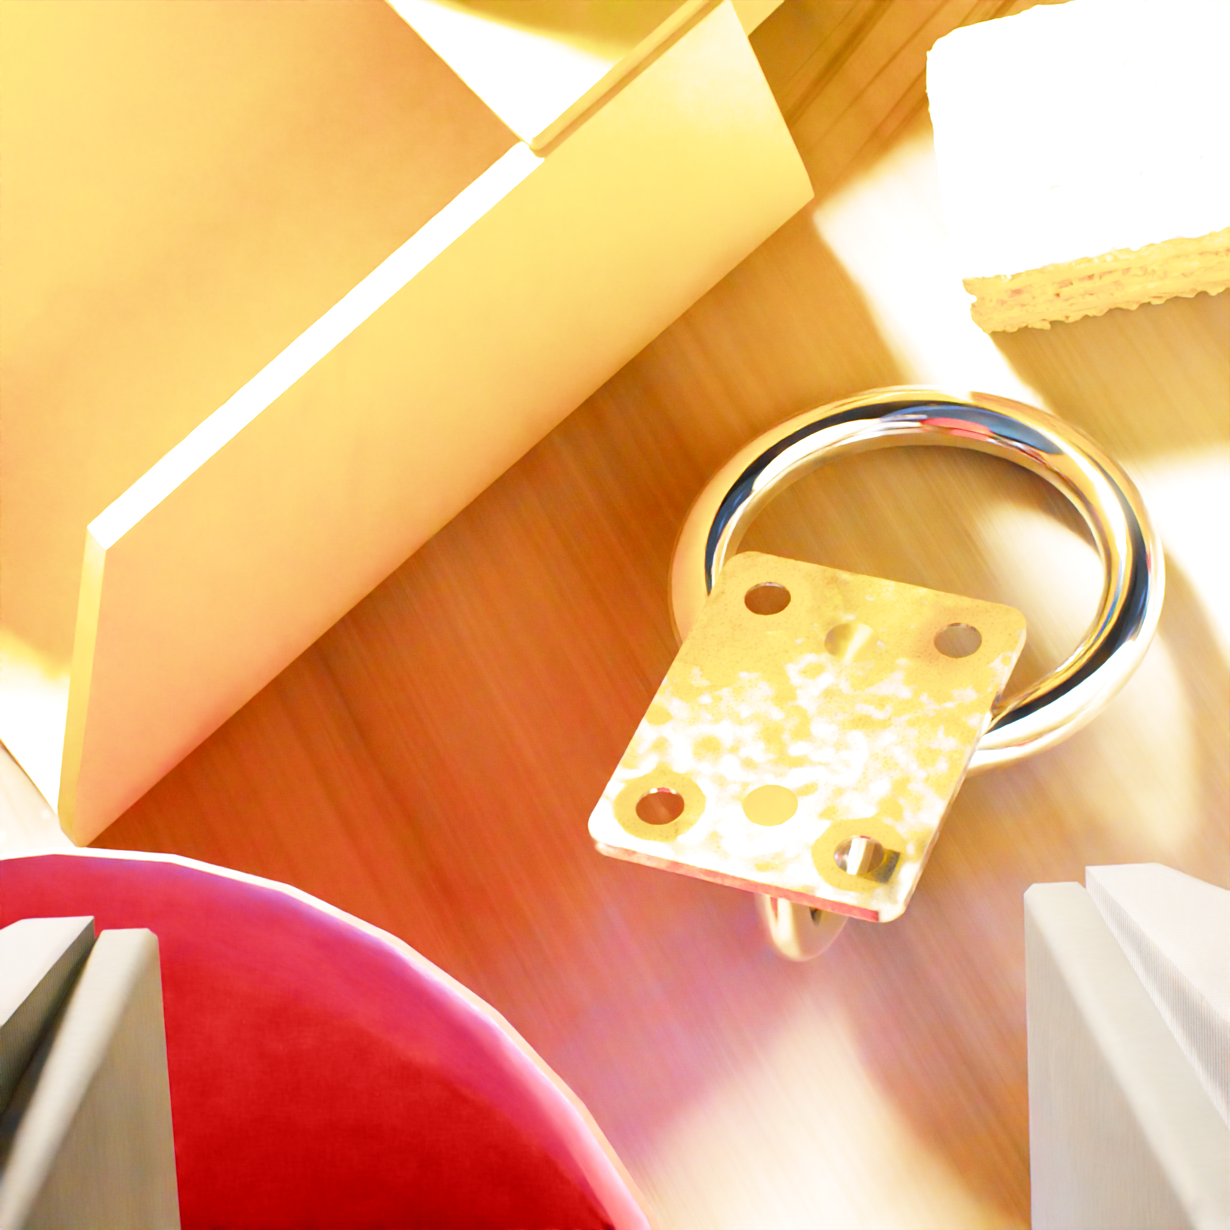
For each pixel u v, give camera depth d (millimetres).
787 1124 330
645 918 339
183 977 238
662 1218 330
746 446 341
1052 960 101
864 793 307
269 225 371
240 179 373
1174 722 333
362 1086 255
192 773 356
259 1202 286
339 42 374
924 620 321
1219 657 334
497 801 347
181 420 366
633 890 341
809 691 316
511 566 355
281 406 309
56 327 372
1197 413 342
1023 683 338
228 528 319
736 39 316
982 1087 326
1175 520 339
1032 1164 108
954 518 345
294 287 368
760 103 327
